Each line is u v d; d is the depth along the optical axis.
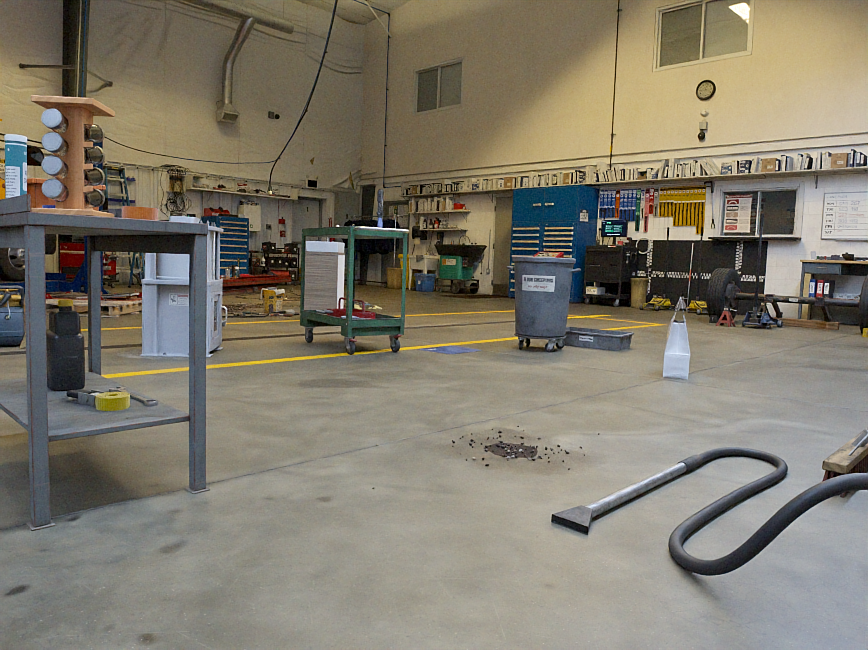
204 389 1.792
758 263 7.943
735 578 1.403
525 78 13.393
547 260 4.910
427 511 1.733
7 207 1.573
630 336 5.537
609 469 2.153
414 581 1.347
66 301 2.045
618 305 11.427
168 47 13.330
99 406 1.813
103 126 12.616
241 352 4.442
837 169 9.251
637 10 11.597
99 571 1.327
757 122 10.242
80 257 10.989
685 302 11.199
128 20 12.725
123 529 1.537
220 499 1.757
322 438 2.399
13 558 1.362
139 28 12.911
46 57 11.801
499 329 6.696
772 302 8.315
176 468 1.995
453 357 4.588
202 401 1.791
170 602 1.222
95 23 12.327
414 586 1.326
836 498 1.932
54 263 12.034
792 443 2.559
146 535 1.510
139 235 2.041
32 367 1.480
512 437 2.513
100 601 1.212
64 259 11.032
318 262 6.788
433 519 1.680
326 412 2.807
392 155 16.355
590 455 2.307
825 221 9.618
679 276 11.257
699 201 10.941
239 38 13.758
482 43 14.165
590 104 12.351
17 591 1.230
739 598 1.316
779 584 1.380
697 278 10.702
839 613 1.263
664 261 11.440
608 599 1.299
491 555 1.482
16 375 3.329
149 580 1.301
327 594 1.280
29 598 1.208
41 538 1.465
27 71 11.605
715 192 10.777
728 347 5.834
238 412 2.743
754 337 6.855
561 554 1.500
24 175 1.814
